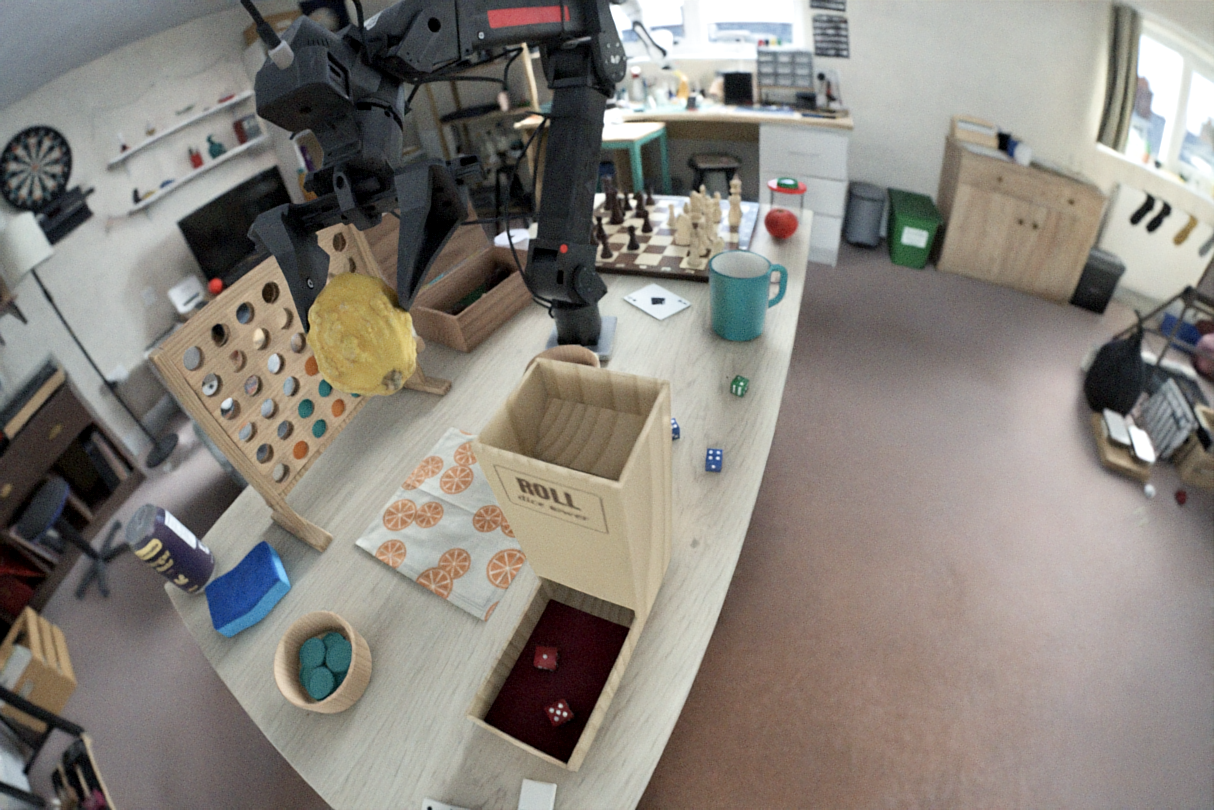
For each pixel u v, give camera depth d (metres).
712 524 0.397
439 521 0.446
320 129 0.224
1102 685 0.530
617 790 0.250
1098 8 0.680
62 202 1.244
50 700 0.788
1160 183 0.959
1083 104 1.081
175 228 1.932
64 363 1.484
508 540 0.419
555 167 0.480
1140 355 0.879
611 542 0.241
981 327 1.584
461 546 0.421
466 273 0.761
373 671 0.336
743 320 0.550
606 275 0.761
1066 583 0.767
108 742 0.781
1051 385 1.262
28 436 1.139
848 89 1.854
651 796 0.741
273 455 0.412
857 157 2.090
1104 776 0.369
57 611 1.182
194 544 0.402
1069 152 1.298
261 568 0.396
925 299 1.791
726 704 0.861
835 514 1.148
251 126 2.032
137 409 1.951
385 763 0.276
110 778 0.685
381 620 0.373
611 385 0.265
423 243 0.267
